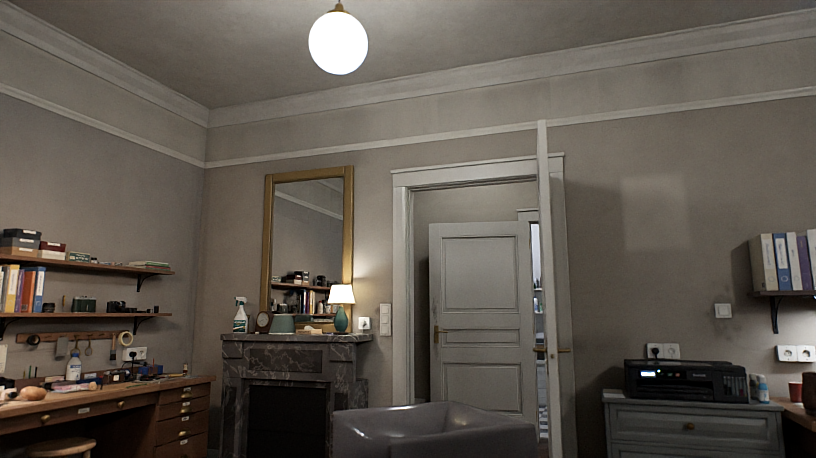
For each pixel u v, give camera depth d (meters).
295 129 4.123
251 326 3.983
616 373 3.074
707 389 2.494
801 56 2.998
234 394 3.639
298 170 4.054
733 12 2.963
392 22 3.053
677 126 3.167
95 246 3.373
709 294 2.973
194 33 3.165
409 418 2.546
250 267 4.068
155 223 3.852
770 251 2.695
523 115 3.507
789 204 2.907
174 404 3.162
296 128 4.121
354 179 3.873
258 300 3.997
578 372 3.145
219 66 3.585
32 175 3.015
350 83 3.854
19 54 2.984
